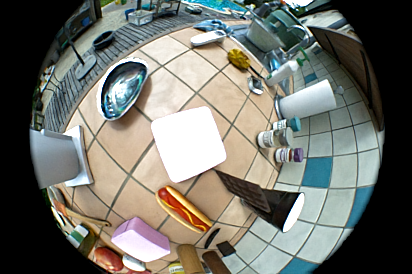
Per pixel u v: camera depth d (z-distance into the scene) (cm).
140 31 105.1
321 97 17.2
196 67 24.1
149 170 16.7
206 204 19.2
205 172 20.5
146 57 19.6
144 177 16.0
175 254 12.7
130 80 16.9
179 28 25.0
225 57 29.0
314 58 36.6
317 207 9.9
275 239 12.3
